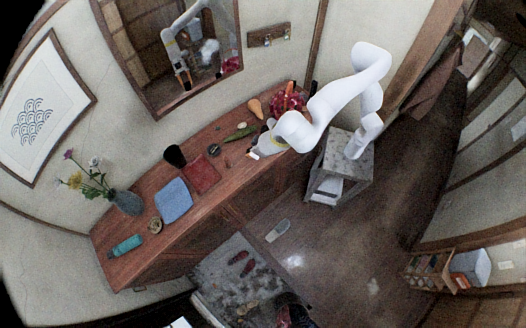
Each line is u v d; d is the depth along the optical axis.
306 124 0.399
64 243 0.391
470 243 0.820
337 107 0.401
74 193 0.437
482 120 1.630
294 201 1.671
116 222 0.650
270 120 0.556
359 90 0.402
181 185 0.731
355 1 0.556
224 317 1.372
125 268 0.576
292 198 1.680
